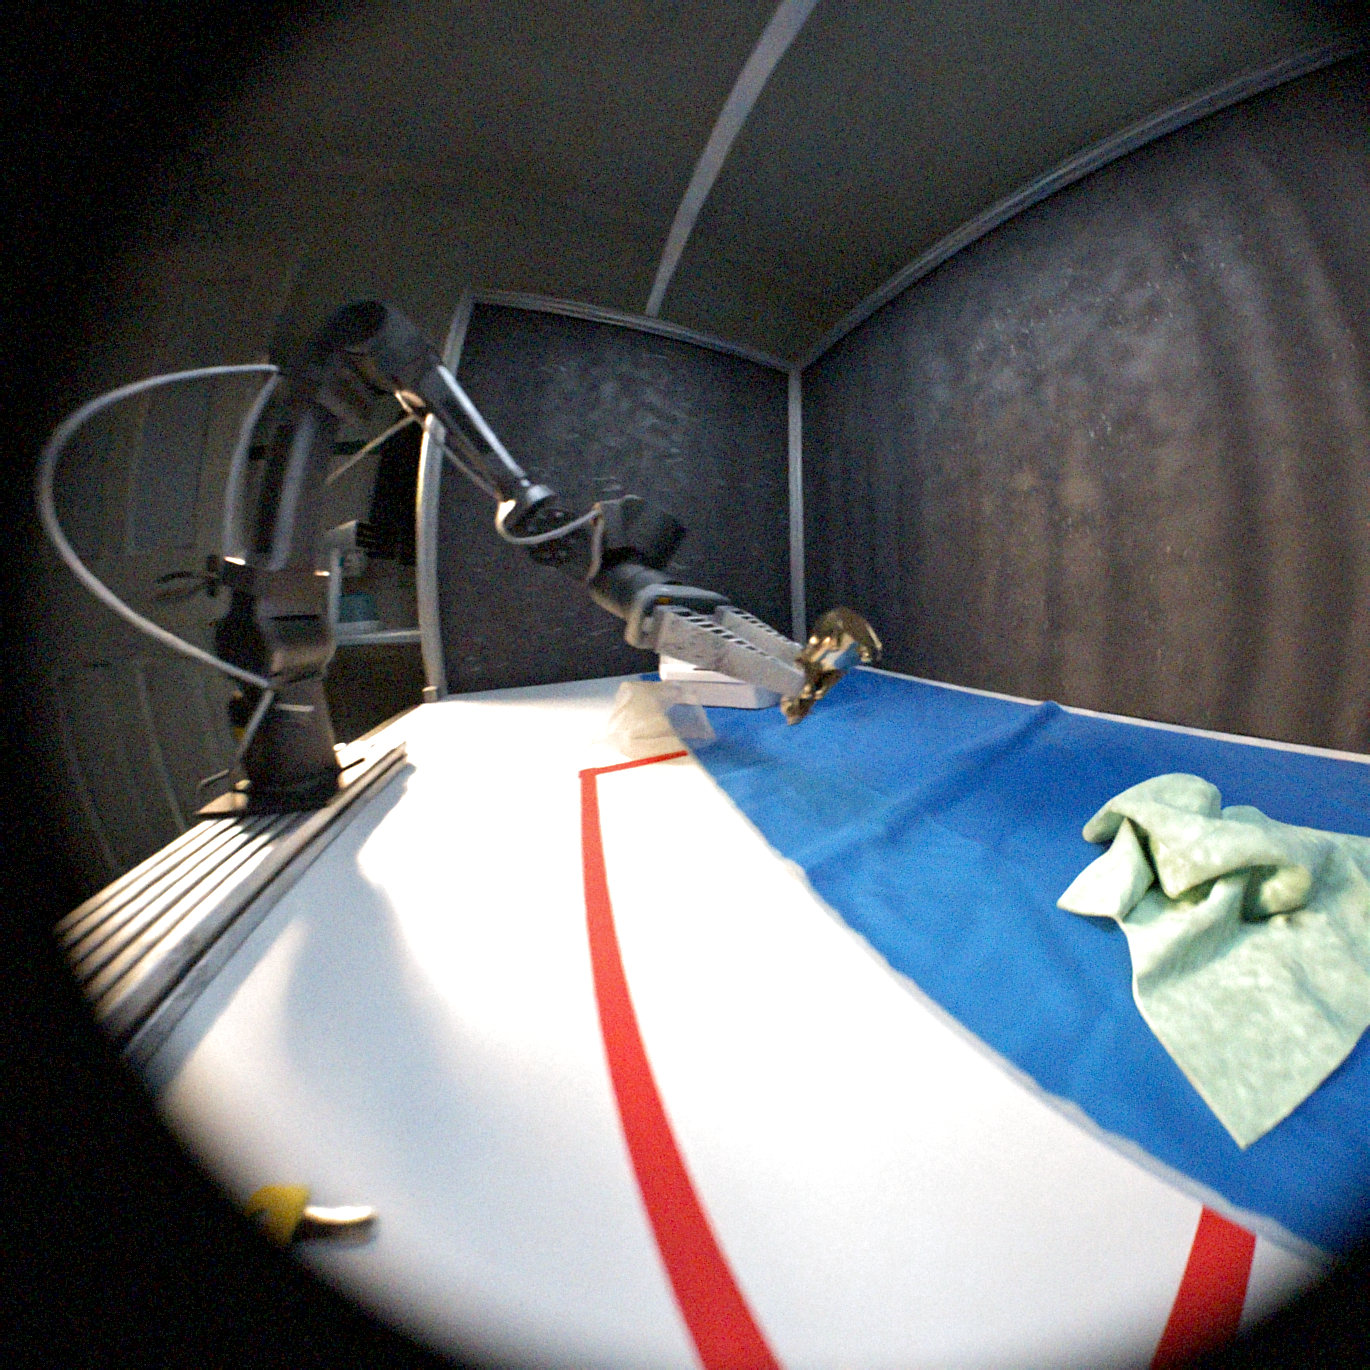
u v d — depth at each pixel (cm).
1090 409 38.4
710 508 85.6
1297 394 17.4
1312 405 16.5
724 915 15.3
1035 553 48.8
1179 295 24.3
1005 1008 9.1
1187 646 32.1
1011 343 45.7
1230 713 27.6
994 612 55.4
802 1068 7.6
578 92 36.8
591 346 62.3
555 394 59.5
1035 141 58.1
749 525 93.6
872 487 76.9
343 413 14.0
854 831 21.9
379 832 14.2
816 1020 9.6
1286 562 22.1
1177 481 31.3
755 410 91.4
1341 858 6.2
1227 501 26.5
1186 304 24.1
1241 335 20.5
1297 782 15.6
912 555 69.3
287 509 11.0
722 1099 6.3
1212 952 7.6
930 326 58.0
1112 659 40.5
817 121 61.7
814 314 155.8
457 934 9.9
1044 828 20.6
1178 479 31.1
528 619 61.4
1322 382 14.9
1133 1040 6.1
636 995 9.9
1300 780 15.7
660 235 101.8
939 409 60.0
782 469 98.2
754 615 96.1
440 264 55.8
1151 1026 6.2
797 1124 5.6
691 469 81.5
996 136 60.1
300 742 12.0
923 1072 7.2
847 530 85.6
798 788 29.3
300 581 12.8
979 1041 7.9
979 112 52.6
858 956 12.8
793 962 12.5
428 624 46.6
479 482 23.8
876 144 70.3
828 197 95.2
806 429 96.6
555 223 75.5
